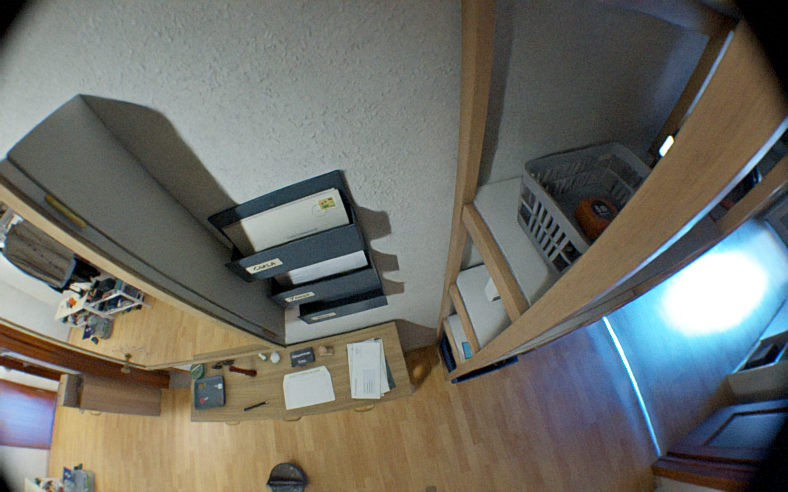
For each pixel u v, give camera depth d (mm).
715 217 285
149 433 1557
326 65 236
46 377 1197
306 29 197
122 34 129
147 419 1635
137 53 152
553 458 1120
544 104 319
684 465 639
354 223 406
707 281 1329
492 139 370
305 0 172
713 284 1293
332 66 238
